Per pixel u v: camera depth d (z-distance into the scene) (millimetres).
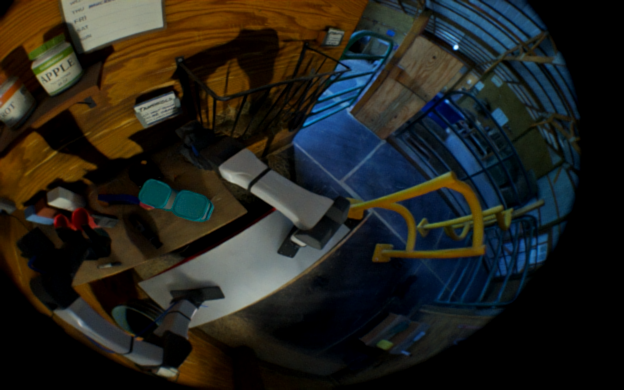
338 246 1214
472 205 539
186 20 289
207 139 331
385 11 2921
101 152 436
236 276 439
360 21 3786
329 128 2095
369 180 1700
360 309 732
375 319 596
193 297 284
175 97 459
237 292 392
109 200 399
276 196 241
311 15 472
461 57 3486
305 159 1748
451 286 667
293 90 926
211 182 614
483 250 277
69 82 154
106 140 422
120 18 170
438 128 1756
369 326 530
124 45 245
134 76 338
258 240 547
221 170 270
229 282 417
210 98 611
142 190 386
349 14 543
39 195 250
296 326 622
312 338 491
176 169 618
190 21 298
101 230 239
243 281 428
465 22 1308
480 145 2574
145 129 519
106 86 297
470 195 559
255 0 323
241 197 1399
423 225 1357
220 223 523
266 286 424
